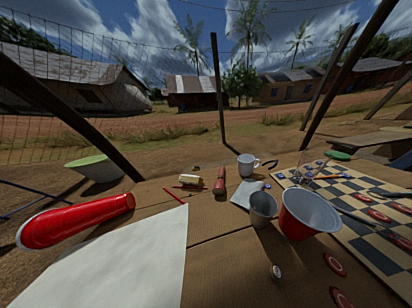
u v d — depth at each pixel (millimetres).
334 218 191
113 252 261
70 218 276
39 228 260
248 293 194
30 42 19691
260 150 2188
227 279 206
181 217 311
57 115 797
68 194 1430
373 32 1006
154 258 240
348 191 353
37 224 261
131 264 238
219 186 352
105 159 1482
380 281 209
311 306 187
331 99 1261
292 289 197
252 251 236
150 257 243
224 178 452
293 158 563
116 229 303
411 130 1429
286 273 210
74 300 218
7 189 1616
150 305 196
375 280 213
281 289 197
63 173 1853
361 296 198
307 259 226
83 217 283
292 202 267
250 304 186
